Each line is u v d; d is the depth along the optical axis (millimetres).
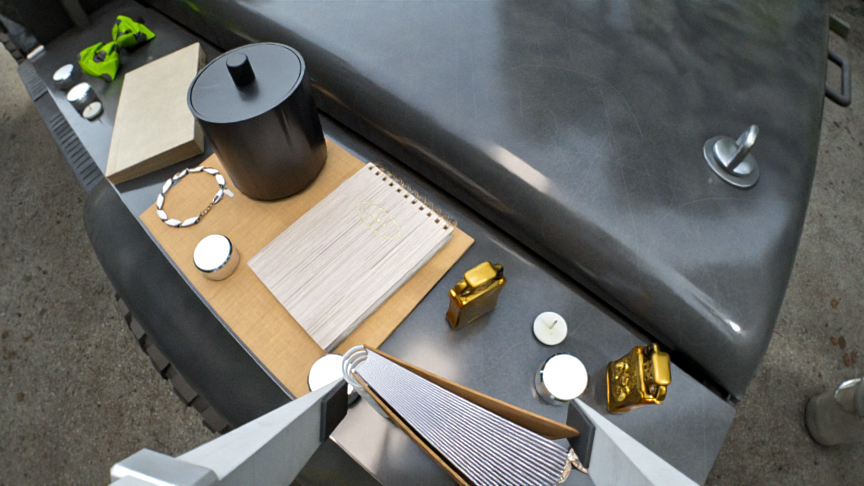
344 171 368
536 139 322
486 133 323
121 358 1308
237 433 100
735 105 359
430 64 355
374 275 303
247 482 87
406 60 356
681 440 260
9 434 1131
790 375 1278
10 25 458
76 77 457
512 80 350
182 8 466
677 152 326
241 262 324
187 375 423
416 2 396
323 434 142
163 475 67
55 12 500
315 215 328
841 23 2514
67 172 1738
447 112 332
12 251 1515
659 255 283
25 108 2015
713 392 287
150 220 343
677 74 371
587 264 301
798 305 1415
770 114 359
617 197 302
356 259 310
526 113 334
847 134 1948
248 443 96
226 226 340
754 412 1222
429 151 339
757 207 306
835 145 1890
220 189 355
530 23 389
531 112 334
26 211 1625
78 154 1218
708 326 267
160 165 374
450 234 327
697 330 270
